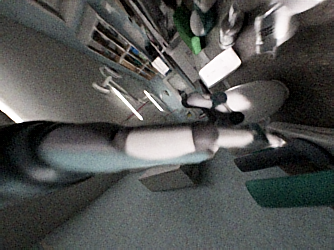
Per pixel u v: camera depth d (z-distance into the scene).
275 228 0.157
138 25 2.158
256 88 0.128
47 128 0.051
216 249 0.167
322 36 0.073
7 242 0.534
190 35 0.209
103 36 1.867
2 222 0.555
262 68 0.143
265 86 0.126
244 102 0.132
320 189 0.082
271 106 0.130
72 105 1.264
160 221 0.282
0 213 0.566
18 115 0.857
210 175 0.372
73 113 1.211
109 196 0.740
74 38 1.868
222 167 0.383
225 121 0.071
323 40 0.074
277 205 0.093
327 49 0.075
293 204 0.088
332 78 0.085
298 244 0.132
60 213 0.711
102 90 1.740
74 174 0.055
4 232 0.544
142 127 0.050
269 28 0.077
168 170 0.373
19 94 0.947
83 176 0.060
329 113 0.107
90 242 0.346
